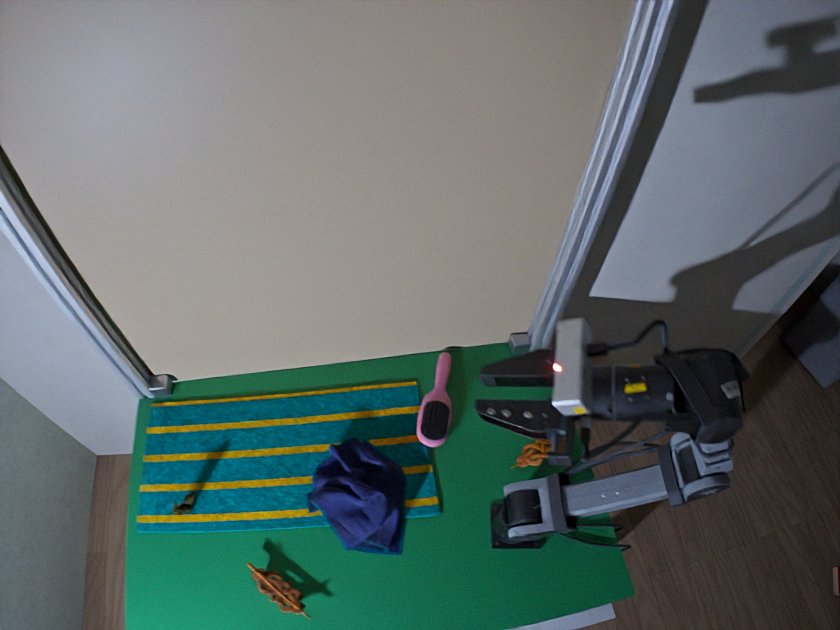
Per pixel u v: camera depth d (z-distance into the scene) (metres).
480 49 0.549
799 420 1.838
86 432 1.511
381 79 0.564
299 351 1.012
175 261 0.746
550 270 0.925
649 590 1.427
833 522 1.533
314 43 0.510
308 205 0.708
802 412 1.863
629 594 0.765
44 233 0.631
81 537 1.424
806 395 1.920
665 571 1.466
